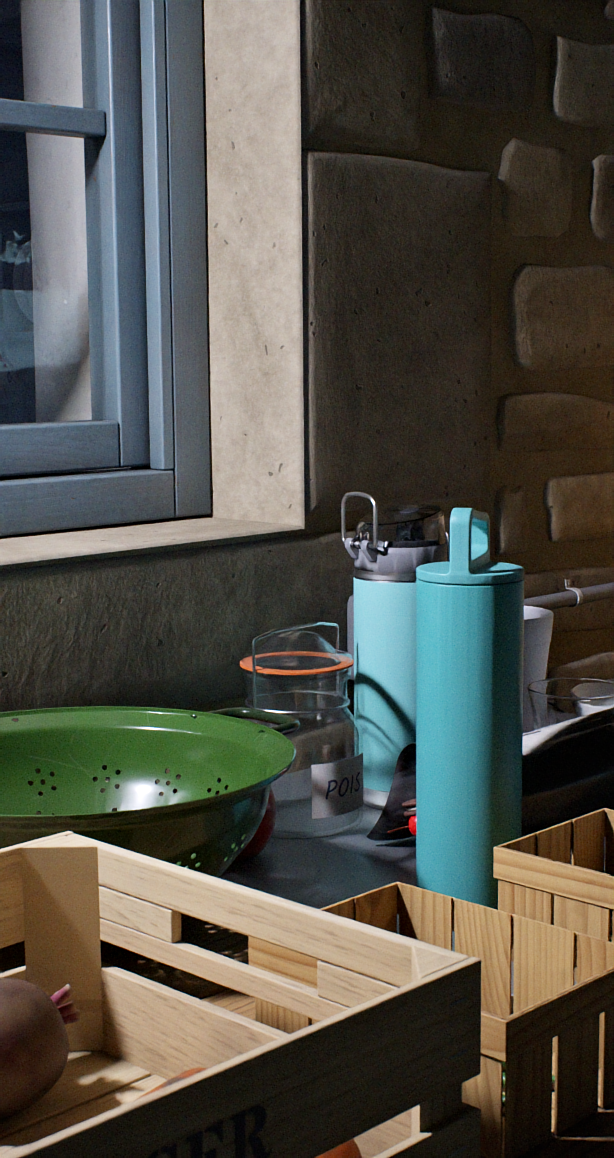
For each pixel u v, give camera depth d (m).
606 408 1.802
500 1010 0.918
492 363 1.663
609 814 1.108
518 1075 0.777
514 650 1.091
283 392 1.476
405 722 1.344
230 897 0.800
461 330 1.613
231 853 1.037
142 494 1.493
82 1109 0.818
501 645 1.083
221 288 1.516
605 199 1.765
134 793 1.202
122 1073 0.858
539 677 1.454
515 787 1.107
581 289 1.751
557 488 1.754
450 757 1.093
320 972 0.762
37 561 1.285
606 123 1.753
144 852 0.978
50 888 0.872
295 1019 0.864
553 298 1.716
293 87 1.427
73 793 1.205
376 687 1.347
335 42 1.451
